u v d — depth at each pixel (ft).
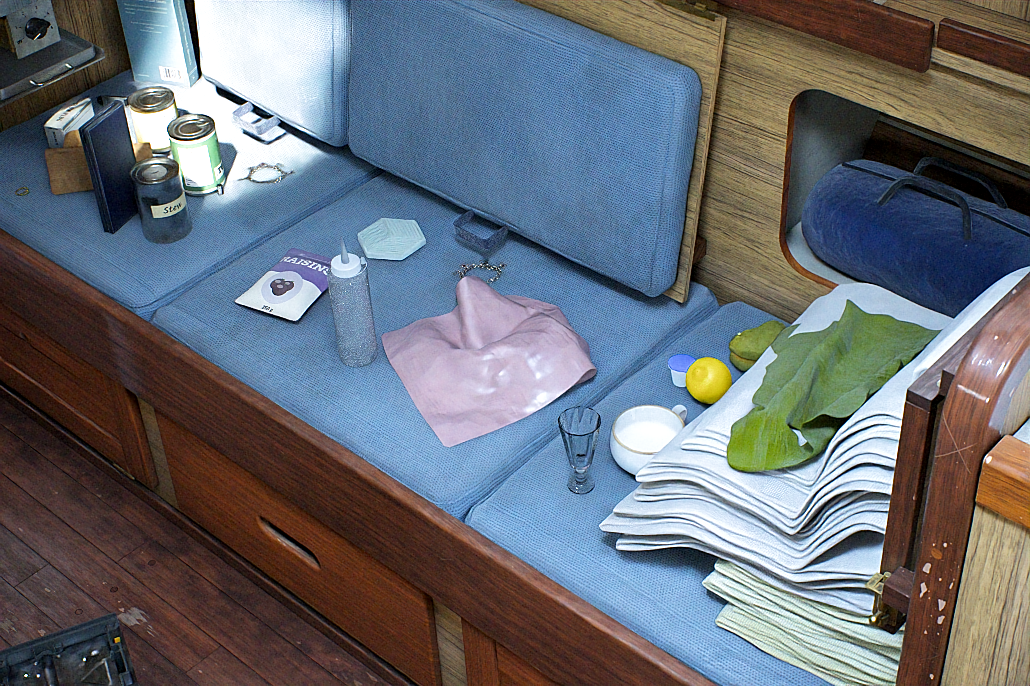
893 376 5.586
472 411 6.877
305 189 8.346
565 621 6.012
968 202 7.100
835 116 7.659
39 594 8.141
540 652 6.272
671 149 6.756
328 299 7.586
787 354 6.024
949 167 7.101
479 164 7.560
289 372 7.189
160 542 8.394
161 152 8.672
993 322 4.117
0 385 9.309
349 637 7.692
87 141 7.734
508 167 7.435
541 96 7.100
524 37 7.050
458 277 7.673
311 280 7.526
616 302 7.465
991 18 6.199
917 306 6.231
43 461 8.930
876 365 5.920
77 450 8.938
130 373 7.712
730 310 7.403
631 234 7.055
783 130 6.913
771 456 5.558
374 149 8.051
